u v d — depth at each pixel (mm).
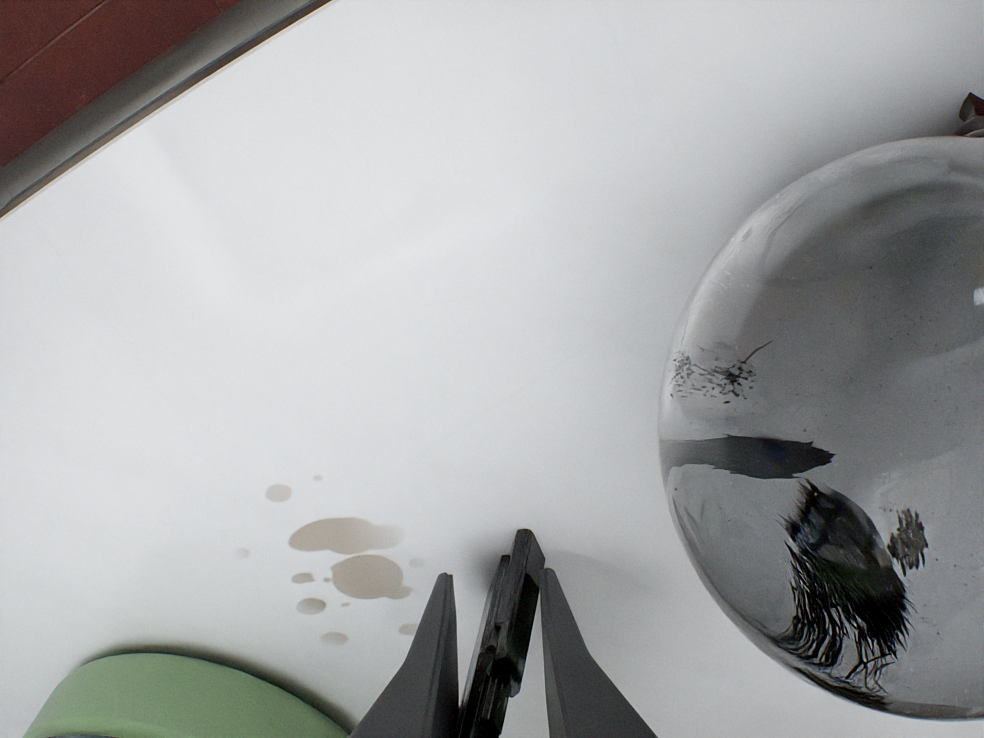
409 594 194
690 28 129
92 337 172
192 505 190
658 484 171
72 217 159
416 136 144
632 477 171
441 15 133
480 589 191
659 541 178
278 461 181
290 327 165
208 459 183
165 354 172
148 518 195
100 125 149
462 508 180
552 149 142
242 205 154
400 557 189
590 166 142
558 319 157
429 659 150
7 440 190
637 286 151
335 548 190
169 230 158
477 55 136
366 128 144
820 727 200
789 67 130
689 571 181
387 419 172
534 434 169
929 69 126
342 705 218
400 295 158
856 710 196
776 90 132
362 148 146
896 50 126
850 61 128
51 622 220
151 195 155
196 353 170
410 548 188
